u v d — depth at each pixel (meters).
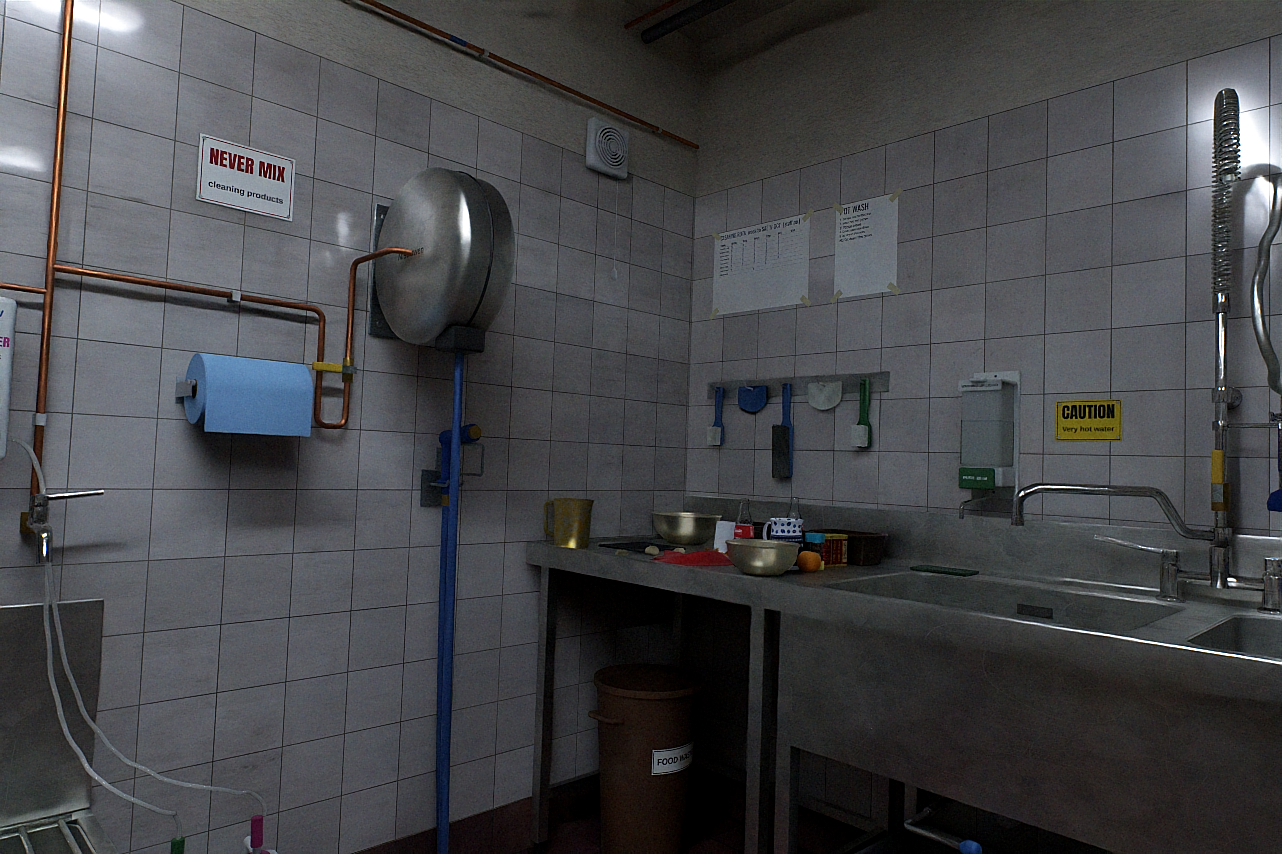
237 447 1.860
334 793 2.011
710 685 2.778
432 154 2.214
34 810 1.584
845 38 2.539
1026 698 1.414
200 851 1.800
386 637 2.110
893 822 2.220
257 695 1.887
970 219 2.217
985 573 2.099
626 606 2.705
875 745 1.613
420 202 1.890
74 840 1.483
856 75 2.502
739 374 2.765
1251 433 1.745
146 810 1.728
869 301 2.425
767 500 2.651
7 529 1.568
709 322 2.877
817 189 2.581
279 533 1.924
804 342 2.583
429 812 2.193
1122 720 1.308
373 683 2.085
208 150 1.819
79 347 1.651
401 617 2.140
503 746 2.360
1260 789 1.177
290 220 1.943
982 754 1.463
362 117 2.076
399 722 2.134
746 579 1.816
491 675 2.334
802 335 2.590
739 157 2.821
